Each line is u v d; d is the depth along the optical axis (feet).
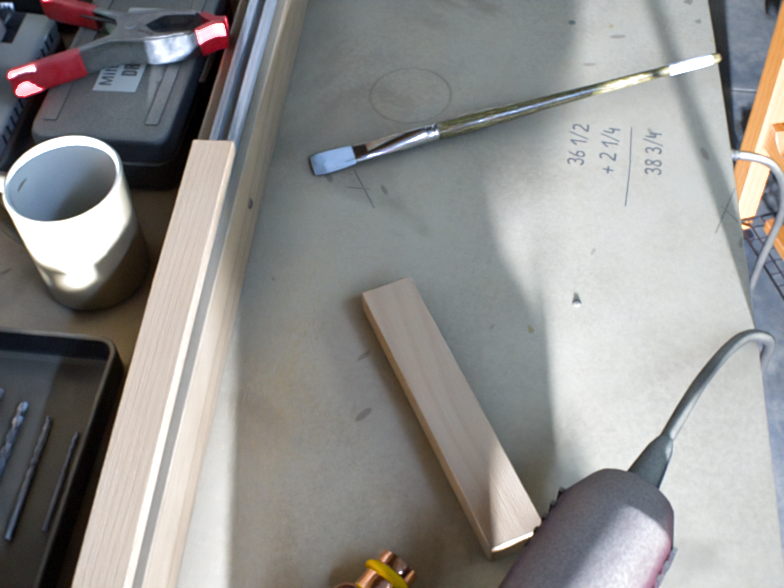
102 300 2.367
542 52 2.870
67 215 2.454
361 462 2.139
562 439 2.150
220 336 2.241
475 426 2.106
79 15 2.697
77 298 2.351
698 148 2.628
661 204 2.521
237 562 2.019
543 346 2.290
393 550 2.021
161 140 2.487
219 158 2.299
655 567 1.686
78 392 2.254
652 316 2.324
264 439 2.181
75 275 2.282
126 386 1.952
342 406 2.221
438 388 2.163
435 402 2.143
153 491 1.857
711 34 2.892
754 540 1.996
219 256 2.223
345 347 2.311
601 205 2.526
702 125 2.677
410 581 1.913
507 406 2.203
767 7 7.355
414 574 1.916
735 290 2.357
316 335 2.334
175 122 2.527
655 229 2.474
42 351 2.307
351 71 2.856
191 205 2.219
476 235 2.487
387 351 2.259
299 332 2.341
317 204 2.568
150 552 1.826
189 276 2.103
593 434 2.154
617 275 2.397
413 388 2.166
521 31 2.928
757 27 7.321
